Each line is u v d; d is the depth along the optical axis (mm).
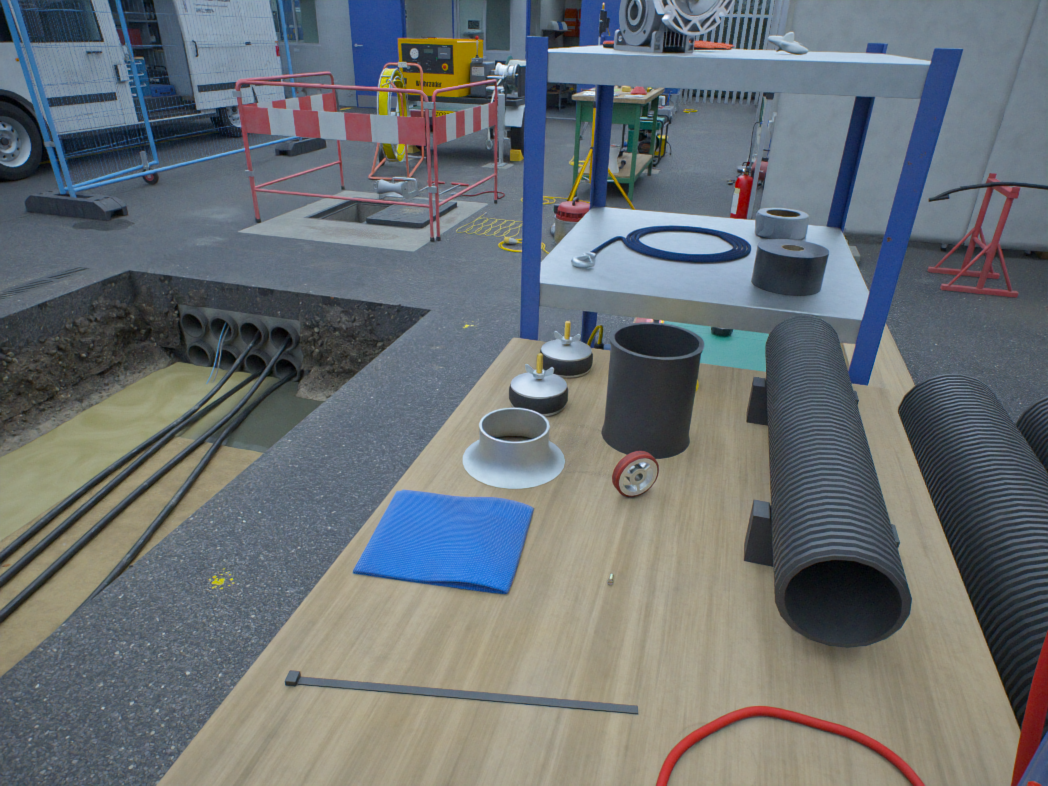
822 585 692
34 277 4163
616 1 11119
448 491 865
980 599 916
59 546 2872
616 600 706
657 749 561
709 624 681
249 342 4235
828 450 726
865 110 1578
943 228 5064
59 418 3799
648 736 571
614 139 10098
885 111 4847
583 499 857
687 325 2440
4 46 6236
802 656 649
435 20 15019
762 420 1030
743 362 2176
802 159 5123
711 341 2318
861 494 660
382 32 12377
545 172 7641
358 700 595
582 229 1624
